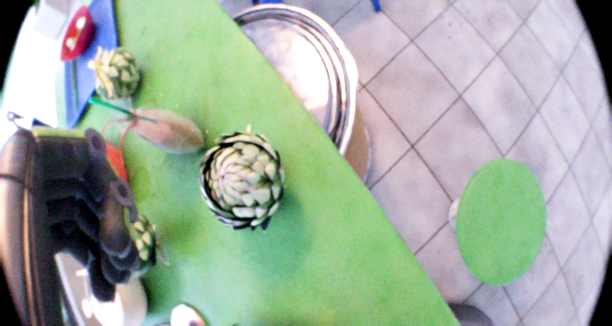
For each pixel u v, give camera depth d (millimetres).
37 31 1847
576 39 828
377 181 1120
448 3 1063
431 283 363
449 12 1062
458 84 1044
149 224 421
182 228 477
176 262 477
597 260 750
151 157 509
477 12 1021
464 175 1021
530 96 937
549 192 891
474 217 611
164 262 444
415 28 1105
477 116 1015
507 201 588
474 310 867
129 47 565
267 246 430
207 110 476
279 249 425
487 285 957
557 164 881
